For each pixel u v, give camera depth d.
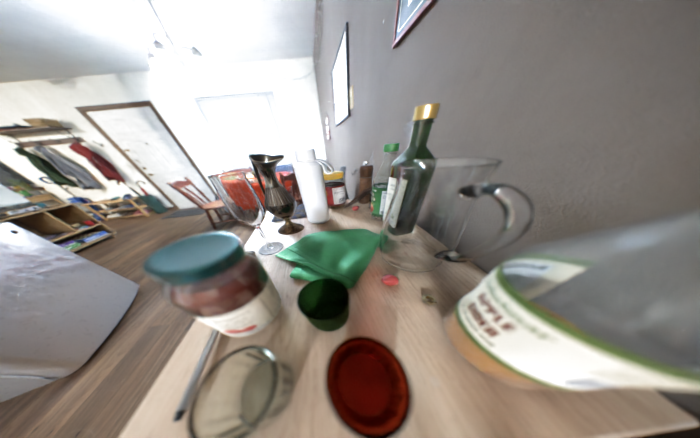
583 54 0.166
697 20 0.118
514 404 0.129
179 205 3.407
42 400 0.728
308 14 1.432
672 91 0.130
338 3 0.818
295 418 0.133
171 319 1.043
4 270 0.715
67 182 2.754
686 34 0.122
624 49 0.145
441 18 0.306
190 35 1.537
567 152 0.189
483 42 0.248
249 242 0.405
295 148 2.859
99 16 1.255
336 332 0.191
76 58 1.695
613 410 0.122
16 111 2.184
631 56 0.143
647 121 0.142
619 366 0.072
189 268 0.105
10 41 1.403
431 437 0.118
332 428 0.126
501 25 0.224
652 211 0.147
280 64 2.127
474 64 0.266
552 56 0.186
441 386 0.142
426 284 0.241
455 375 0.147
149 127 2.449
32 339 0.705
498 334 0.114
